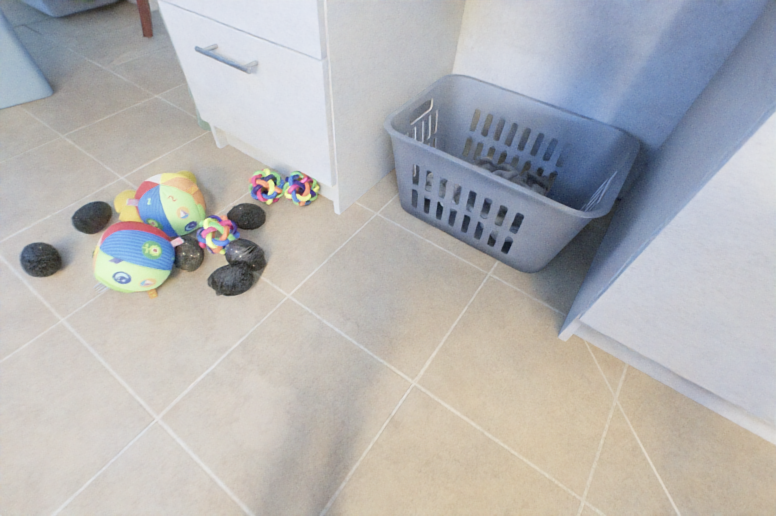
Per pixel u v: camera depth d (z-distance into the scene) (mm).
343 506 585
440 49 989
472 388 711
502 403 694
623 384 725
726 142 438
